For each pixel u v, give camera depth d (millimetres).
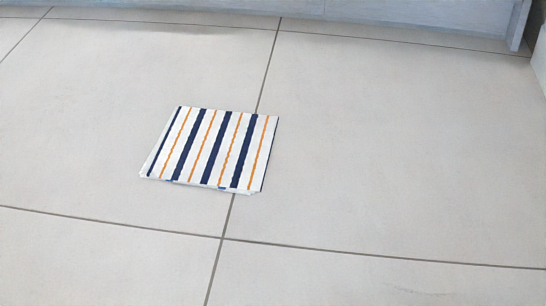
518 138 932
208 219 783
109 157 880
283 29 1211
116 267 713
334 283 701
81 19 1255
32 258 718
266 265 722
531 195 823
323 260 729
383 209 801
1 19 1268
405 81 1060
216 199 813
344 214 793
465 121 966
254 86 1038
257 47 1149
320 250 744
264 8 1252
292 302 678
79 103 994
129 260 723
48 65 1097
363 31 1211
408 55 1136
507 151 904
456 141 923
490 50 1166
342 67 1094
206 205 804
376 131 940
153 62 1102
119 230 763
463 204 809
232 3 1254
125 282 695
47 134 924
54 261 716
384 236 762
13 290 675
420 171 864
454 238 758
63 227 763
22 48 1154
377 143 916
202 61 1105
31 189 820
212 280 703
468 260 727
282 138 922
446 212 796
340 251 743
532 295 679
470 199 817
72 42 1169
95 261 719
